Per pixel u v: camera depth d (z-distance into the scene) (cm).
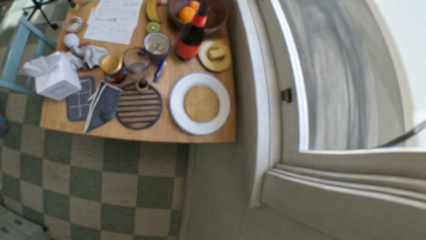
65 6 163.9
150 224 106.9
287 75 36.0
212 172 73.8
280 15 38.1
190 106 55.1
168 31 64.4
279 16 38.0
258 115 38.3
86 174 119.0
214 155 75.1
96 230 105.4
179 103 55.2
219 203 58.3
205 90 56.3
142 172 119.0
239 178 48.3
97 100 56.5
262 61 42.2
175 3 62.9
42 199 112.1
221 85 55.9
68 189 115.4
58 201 112.2
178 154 121.8
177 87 56.2
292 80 33.9
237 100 58.7
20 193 112.6
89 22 66.8
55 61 43.8
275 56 41.4
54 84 45.9
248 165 42.5
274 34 41.0
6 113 133.4
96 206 111.8
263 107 38.7
